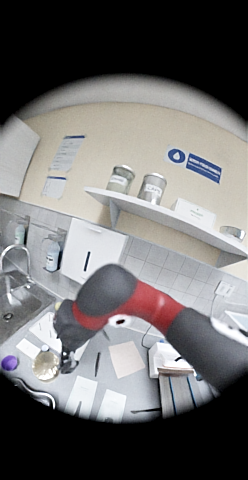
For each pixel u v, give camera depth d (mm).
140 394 220
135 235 508
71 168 500
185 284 497
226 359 59
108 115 410
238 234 291
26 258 643
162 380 253
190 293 500
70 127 453
